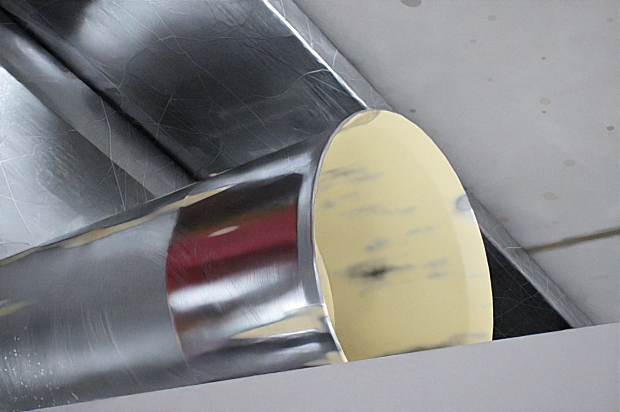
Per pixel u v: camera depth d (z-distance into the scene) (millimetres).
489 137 612
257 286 419
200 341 436
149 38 568
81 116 592
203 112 604
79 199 584
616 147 604
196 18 553
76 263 478
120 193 606
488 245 654
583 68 565
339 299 514
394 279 503
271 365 424
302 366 417
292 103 588
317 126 599
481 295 486
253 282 419
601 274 688
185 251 441
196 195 457
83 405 52
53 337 476
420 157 478
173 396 51
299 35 553
